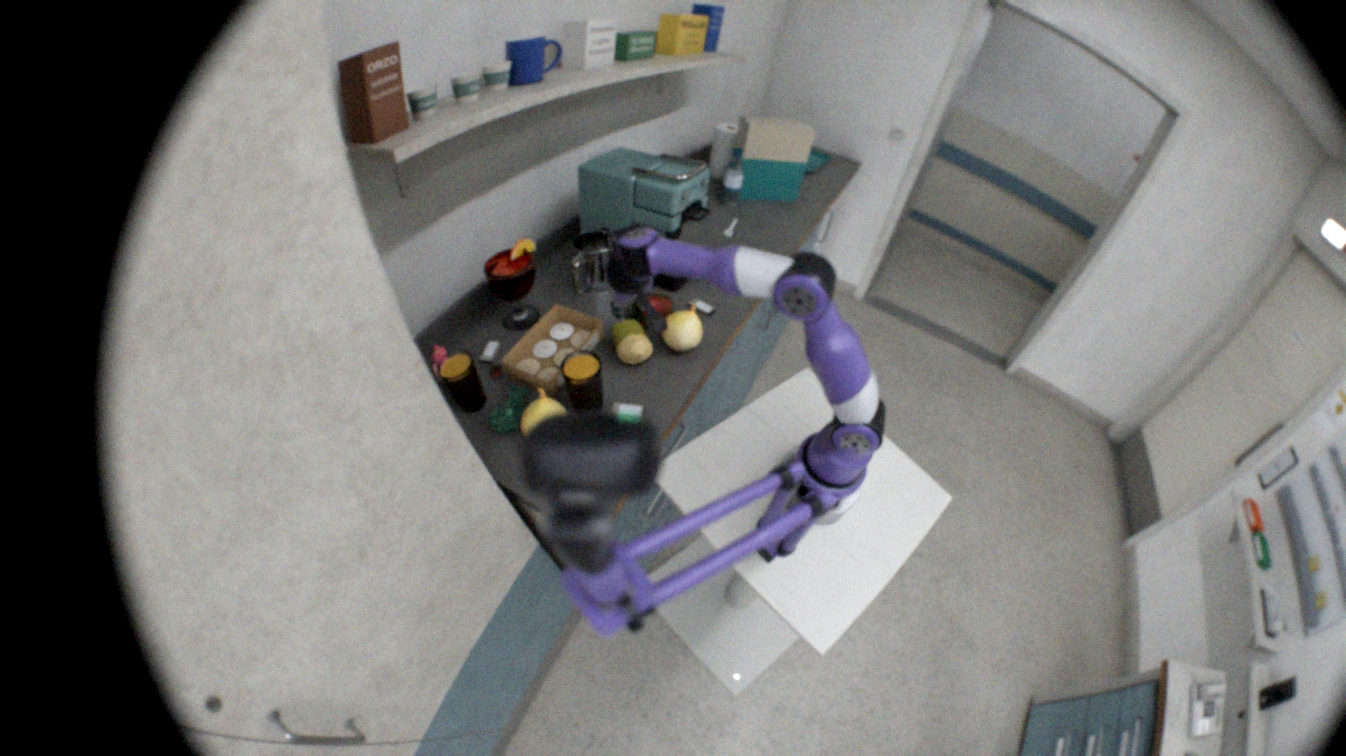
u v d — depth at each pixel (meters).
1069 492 2.108
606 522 0.195
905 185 2.060
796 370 2.233
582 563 0.208
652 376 0.873
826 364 0.493
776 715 1.238
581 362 0.730
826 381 0.517
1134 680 0.893
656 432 0.256
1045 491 2.074
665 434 0.802
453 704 0.564
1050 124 2.351
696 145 1.608
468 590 0.555
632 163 0.874
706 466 0.752
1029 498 2.021
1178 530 1.532
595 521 0.194
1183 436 1.809
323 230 0.182
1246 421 1.293
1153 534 1.720
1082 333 2.184
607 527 0.196
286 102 0.098
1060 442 2.350
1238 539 1.085
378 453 0.318
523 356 0.830
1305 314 0.885
